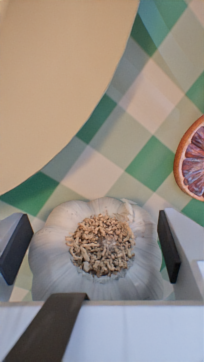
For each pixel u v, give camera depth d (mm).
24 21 71
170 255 68
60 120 75
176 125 107
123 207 89
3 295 70
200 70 98
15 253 75
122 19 66
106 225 78
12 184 79
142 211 89
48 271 72
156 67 94
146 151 109
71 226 80
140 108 100
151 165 113
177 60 95
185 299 57
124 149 106
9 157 78
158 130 106
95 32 68
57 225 82
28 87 74
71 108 74
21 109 76
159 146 109
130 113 99
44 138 77
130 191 116
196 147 110
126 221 81
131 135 104
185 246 62
